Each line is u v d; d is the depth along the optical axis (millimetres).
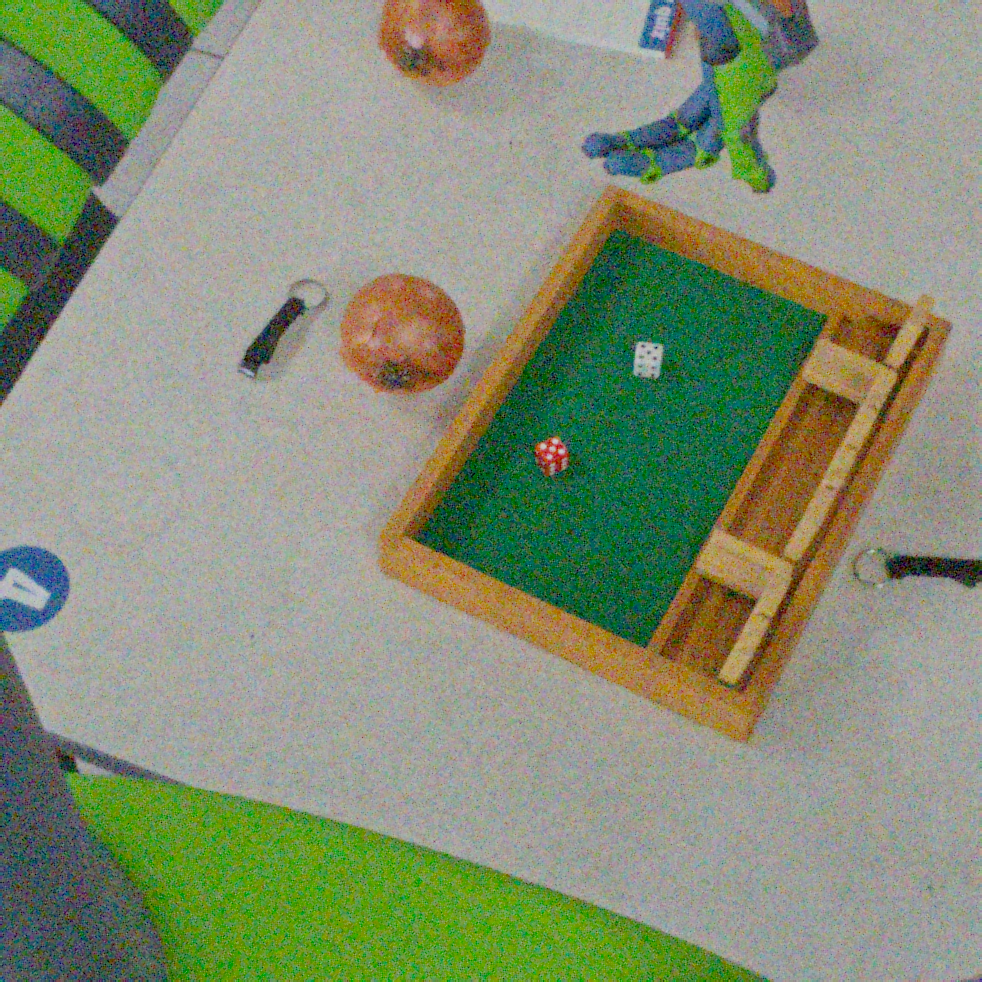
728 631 1155
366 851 758
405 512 1164
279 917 744
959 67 1393
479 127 1365
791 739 1129
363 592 1178
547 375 1248
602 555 1181
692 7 1012
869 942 1067
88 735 1131
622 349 1258
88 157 568
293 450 1230
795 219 1323
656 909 1077
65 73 552
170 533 1199
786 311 1273
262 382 1256
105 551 1193
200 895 749
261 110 1373
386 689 1145
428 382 1215
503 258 1306
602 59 1397
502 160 1350
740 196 1333
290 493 1213
